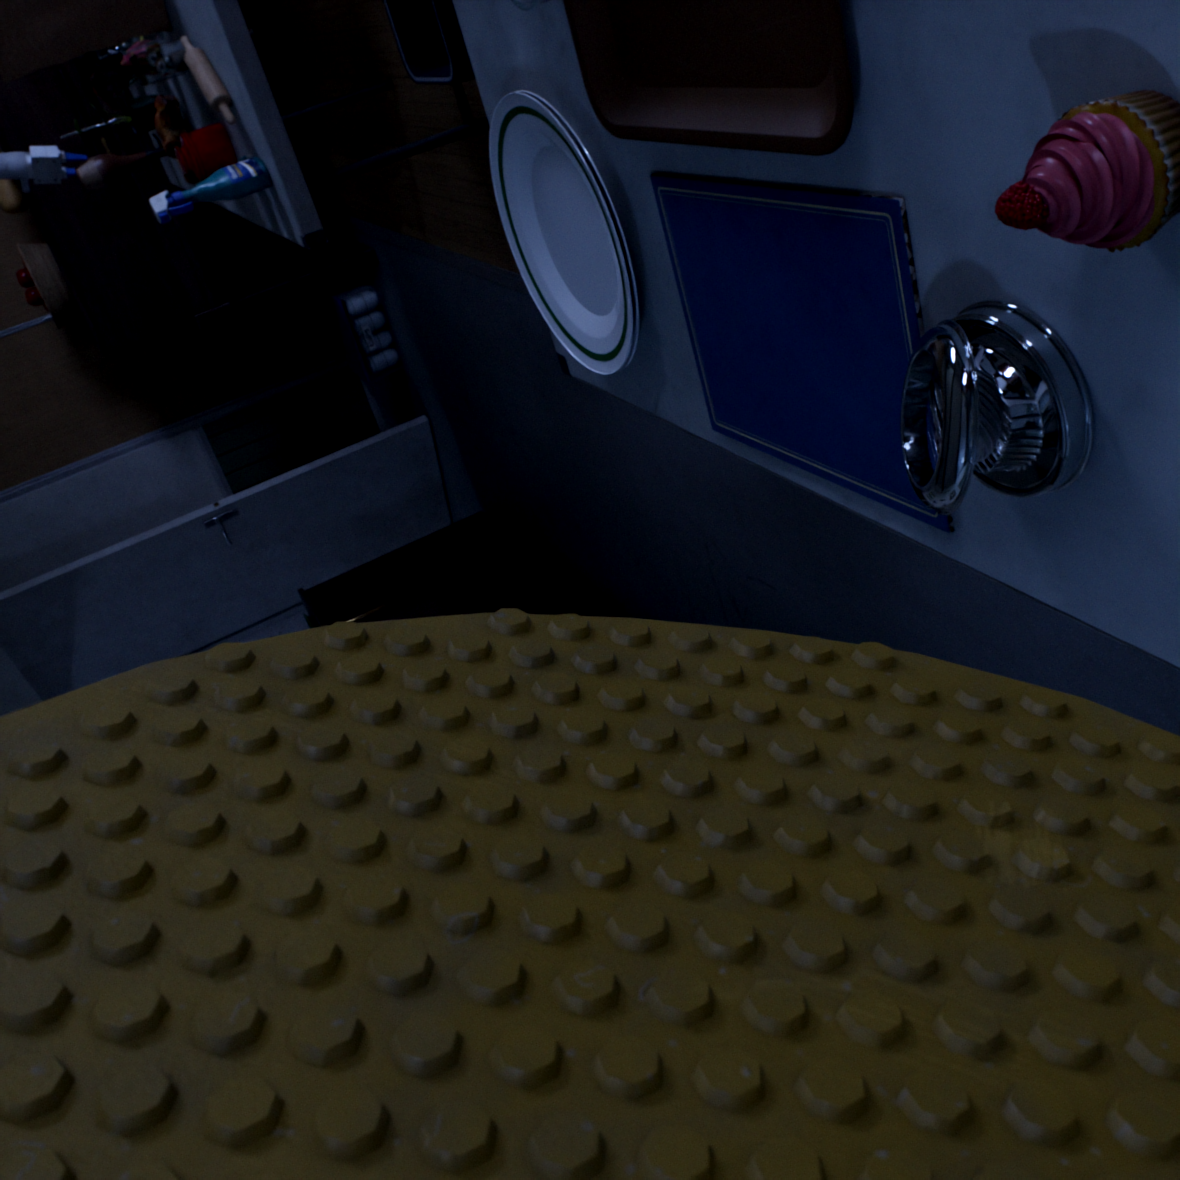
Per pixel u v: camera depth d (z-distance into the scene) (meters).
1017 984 0.056
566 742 0.072
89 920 0.056
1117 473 0.629
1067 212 0.498
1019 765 0.072
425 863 0.061
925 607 2.344
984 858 0.064
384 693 0.074
